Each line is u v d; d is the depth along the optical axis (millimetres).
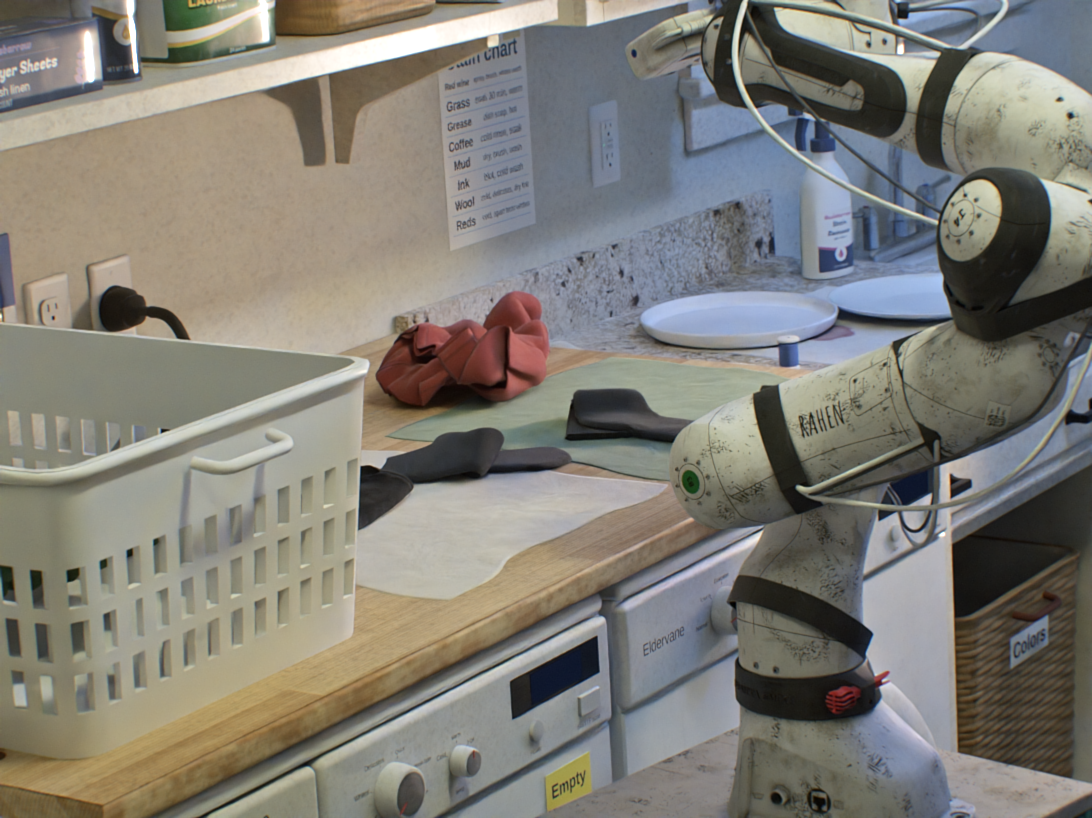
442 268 4173
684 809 2870
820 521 2788
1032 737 4502
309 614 2798
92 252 3611
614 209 4503
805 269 4651
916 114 2665
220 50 3384
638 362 3846
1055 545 4602
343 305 4004
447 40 3626
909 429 2608
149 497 2588
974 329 2542
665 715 3183
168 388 2956
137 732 2625
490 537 3142
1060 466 4299
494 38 3771
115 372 2990
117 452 2546
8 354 3064
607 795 2916
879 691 2811
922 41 2679
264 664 2755
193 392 2939
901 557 3580
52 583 2532
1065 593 4543
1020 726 4463
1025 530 4668
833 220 4626
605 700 3076
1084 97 2584
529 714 2968
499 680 2922
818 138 4618
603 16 3854
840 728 2767
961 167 2658
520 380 3683
